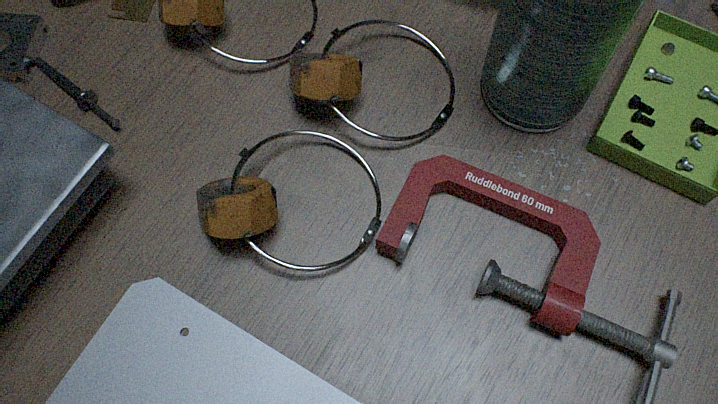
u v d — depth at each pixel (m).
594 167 0.334
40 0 0.395
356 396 0.291
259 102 0.358
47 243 0.300
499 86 0.322
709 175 0.325
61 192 0.288
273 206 0.307
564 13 0.250
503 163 0.336
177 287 0.315
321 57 0.342
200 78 0.366
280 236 0.324
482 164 0.337
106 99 0.362
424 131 0.338
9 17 0.375
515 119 0.334
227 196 0.292
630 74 0.352
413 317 0.305
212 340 0.302
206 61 0.371
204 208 0.296
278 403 0.289
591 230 0.306
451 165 0.323
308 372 0.294
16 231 0.281
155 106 0.359
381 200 0.330
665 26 0.360
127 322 0.307
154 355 0.300
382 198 0.331
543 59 0.281
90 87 0.366
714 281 0.306
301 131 0.334
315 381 0.292
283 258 0.319
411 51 0.368
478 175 0.320
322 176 0.337
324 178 0.337
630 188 0.328
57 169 0.293
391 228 0.305
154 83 0.366
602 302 0.304
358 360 0.297
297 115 0.353
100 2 0.392
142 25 0.383
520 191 0.316
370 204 0.330
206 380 0.294
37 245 0.286
